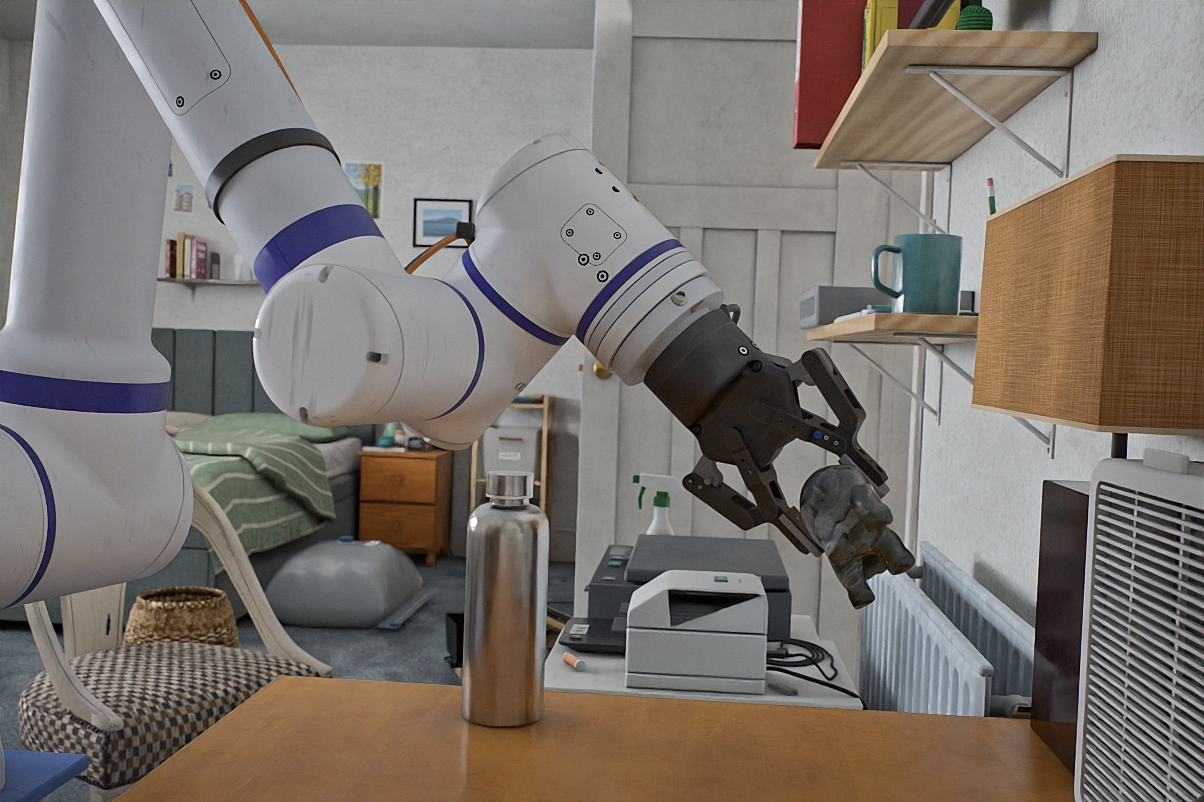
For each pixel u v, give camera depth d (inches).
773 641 72.26
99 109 39.00
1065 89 58.48
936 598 70.28
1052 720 40.29
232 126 30.48
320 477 200.22
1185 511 28.21
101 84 38.94
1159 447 45.13
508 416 240.19
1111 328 31.78
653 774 36.80
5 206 247.00
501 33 226.51
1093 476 33.97
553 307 33.18
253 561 177.56
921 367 93.50
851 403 31.80
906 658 60.76
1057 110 60.25
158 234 41.57
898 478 126.39
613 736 40.32
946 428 84.37
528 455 228.04
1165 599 29.12
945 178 88.27
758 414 31.81
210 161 30.70
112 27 32.30
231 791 34.17
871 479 31.25
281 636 102.40
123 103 39.33
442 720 41.37
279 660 99.40
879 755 39.36
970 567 75.33
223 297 244.10
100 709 84.99
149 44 31.29
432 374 30.01
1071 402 34.19
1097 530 33.80
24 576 37.58
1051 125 61.21
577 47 234.86
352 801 33.75
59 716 87.23
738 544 86.38
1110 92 52.30
